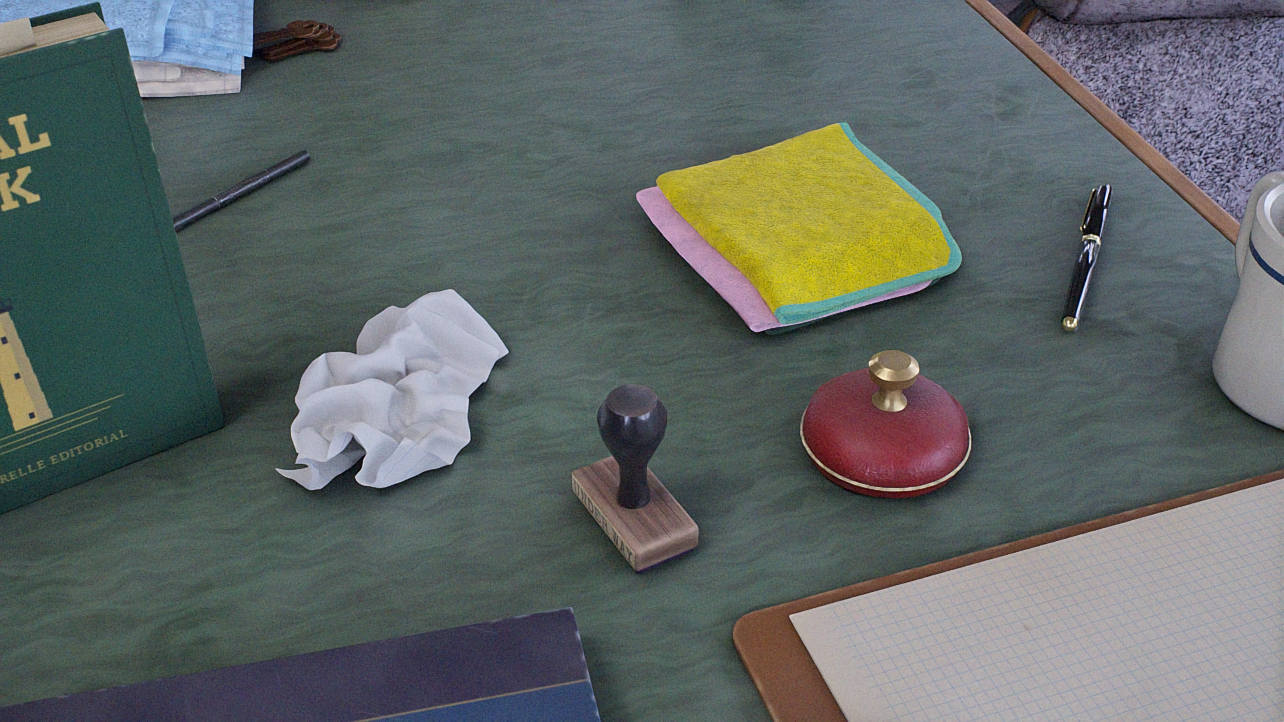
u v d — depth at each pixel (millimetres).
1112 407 643
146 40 871
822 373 664
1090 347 677
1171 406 643
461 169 815
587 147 833
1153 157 817
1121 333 686
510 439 631
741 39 942
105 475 615
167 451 627
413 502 600
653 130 848
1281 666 520
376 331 667
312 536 585
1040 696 510
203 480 612
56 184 534
